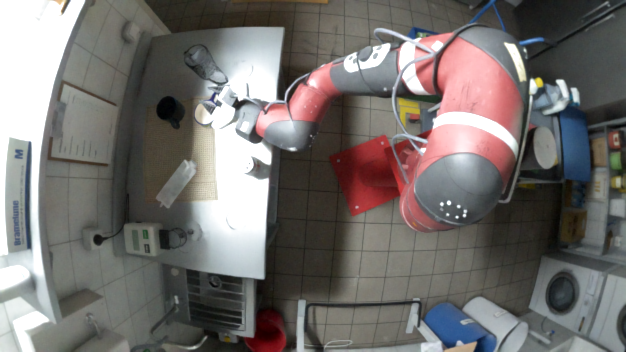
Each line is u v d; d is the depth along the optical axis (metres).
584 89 1.057
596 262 1.067
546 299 1.417
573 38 1.040
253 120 0.567
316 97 0.538
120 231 0.804
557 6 1.099
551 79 1.462
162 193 0.818
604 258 0.926
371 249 1.721
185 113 0.847
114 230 0.771
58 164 0.491
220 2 1.804
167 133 0.844
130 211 0.834
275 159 1.626
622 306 0.576
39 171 0.285
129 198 0.836
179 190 0.834
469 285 1.705
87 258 0.609
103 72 0.640
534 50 1.620
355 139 1.753
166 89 0.854
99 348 0.423
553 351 0.641
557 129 0.809
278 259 1.717
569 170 0.790
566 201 1.570
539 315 1.537
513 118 0.185
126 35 0.685
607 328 0.632
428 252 1.719
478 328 1.193
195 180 0.837
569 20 1.017
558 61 1.311
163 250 0.804
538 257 1.711
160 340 0.770
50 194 0.459
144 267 0.985
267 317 1.538
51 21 0.296
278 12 1.797
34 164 0.281
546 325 1.312
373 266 1.716
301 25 1.792
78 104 0.541
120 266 0.801
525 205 1.734
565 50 1.182
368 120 1.759
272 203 1.614
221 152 0.844
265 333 1.661
